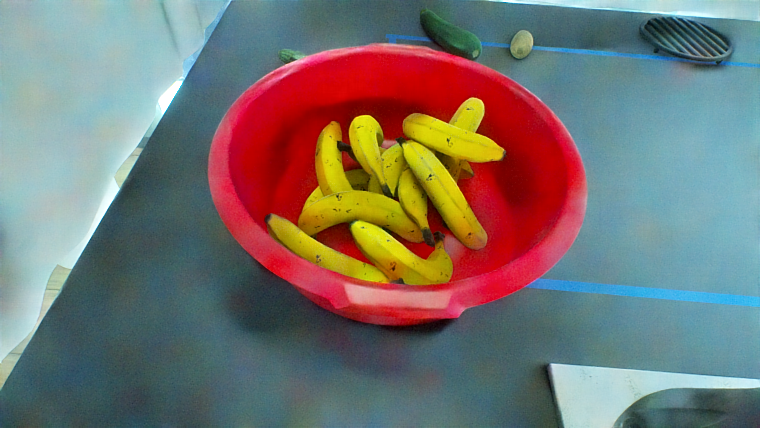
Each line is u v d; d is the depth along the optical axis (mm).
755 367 455
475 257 526
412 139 498
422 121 470
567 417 404
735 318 491
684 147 682
